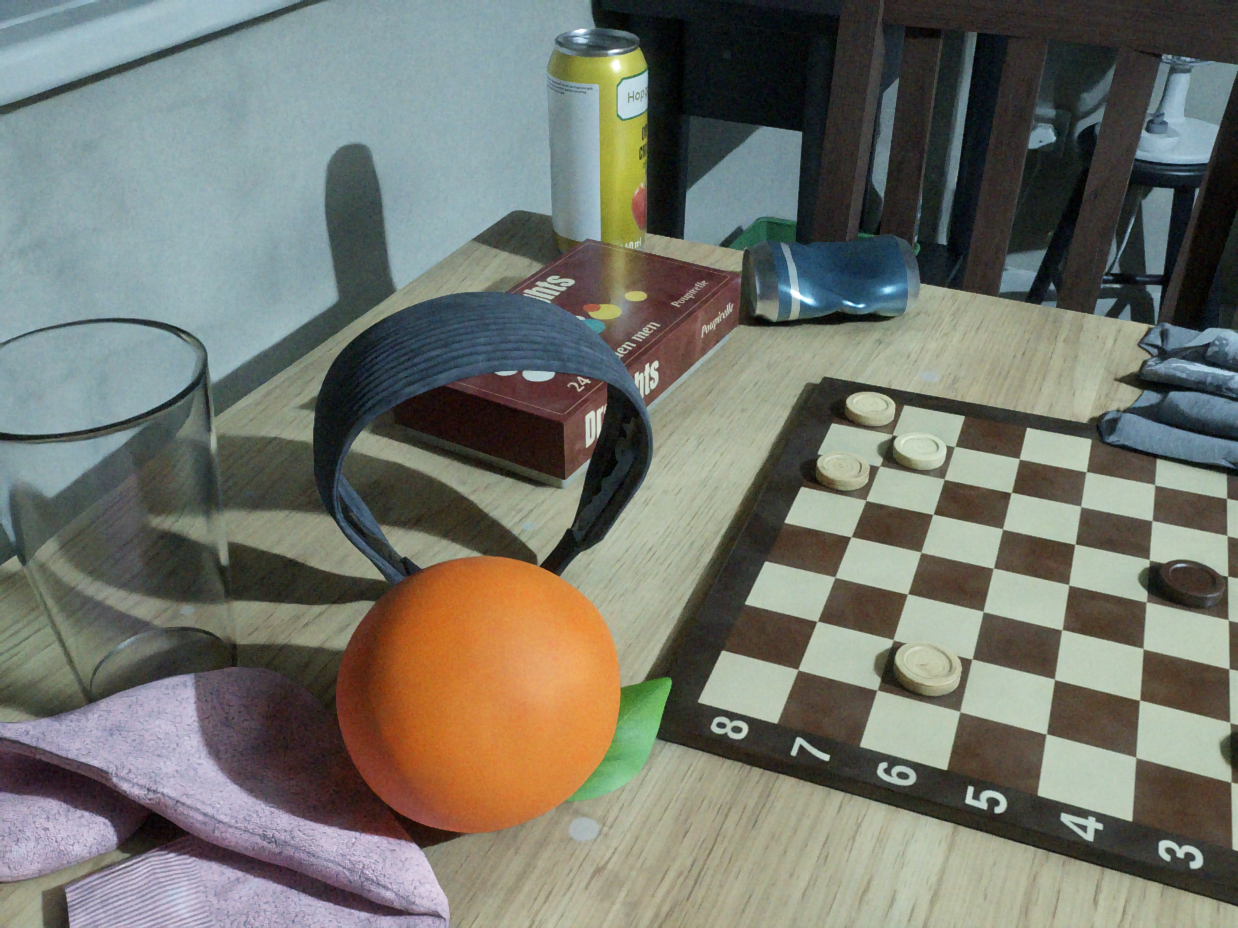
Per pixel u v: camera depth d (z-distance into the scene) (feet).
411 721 1.309
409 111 3.523
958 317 2.664
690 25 4.350
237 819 1.416
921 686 1.670
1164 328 2.585
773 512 2.029
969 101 6.941
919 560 1.923
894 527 1.994
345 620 1.849
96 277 2.645
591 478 1.906
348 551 1.988
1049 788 1.545
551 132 2.727
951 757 1.587
